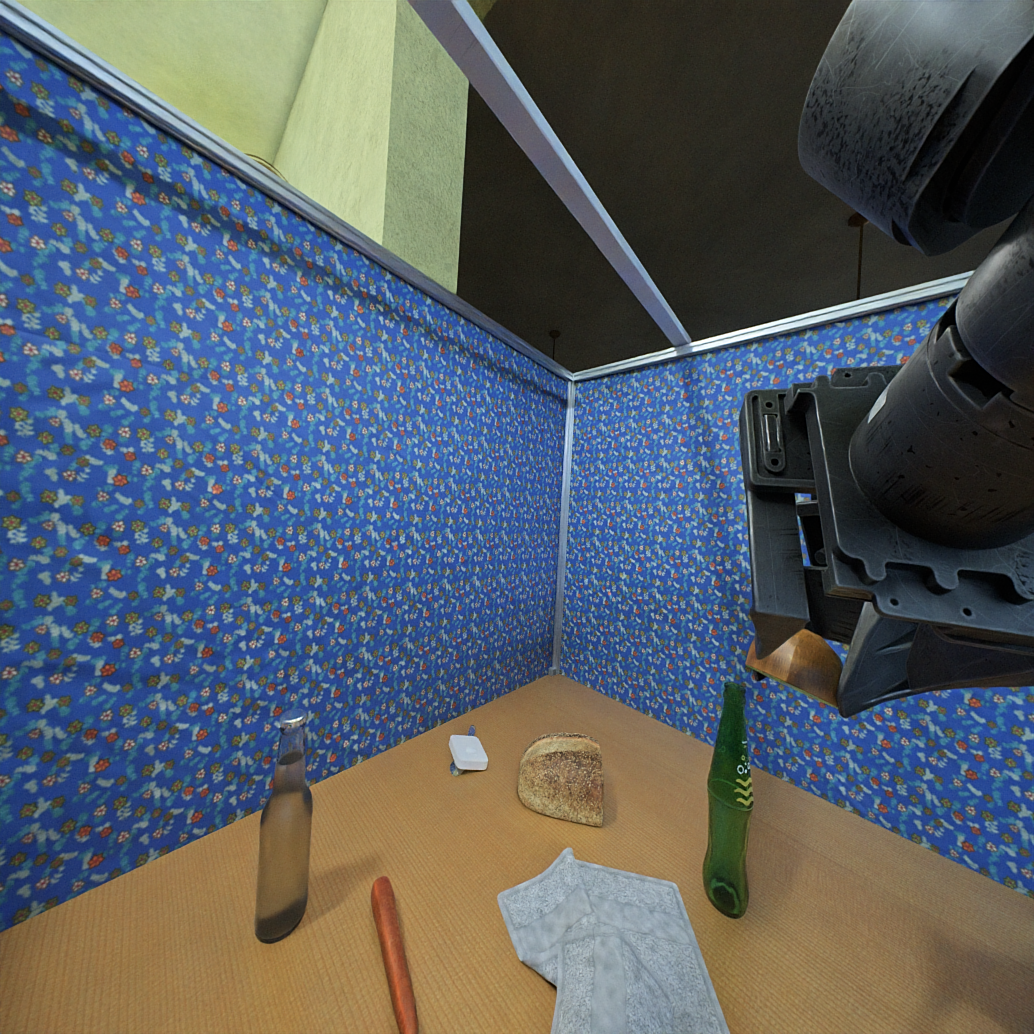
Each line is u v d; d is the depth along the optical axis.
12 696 0.381
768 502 0.175
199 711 0.497
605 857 0.530
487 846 0.530
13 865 0.386
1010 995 0.408
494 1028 0.344
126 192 0.428
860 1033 0.364
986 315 0.094
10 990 0.339
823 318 0.710
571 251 2.257
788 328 0.749
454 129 0.844
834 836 0.606
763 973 0.407
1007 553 0.122
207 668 0.501
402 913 0.433
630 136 1.557
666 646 0.913
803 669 0.222
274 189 0.522
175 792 0.481
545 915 0.441
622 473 1.021
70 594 0.408
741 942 0.436
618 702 0.993
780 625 0.164
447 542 0.810
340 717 0.644
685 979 0.391
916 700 0.615
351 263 0.627
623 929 0.433
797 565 0.161
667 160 1.644
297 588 0.583
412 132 0.765
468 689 0.876
